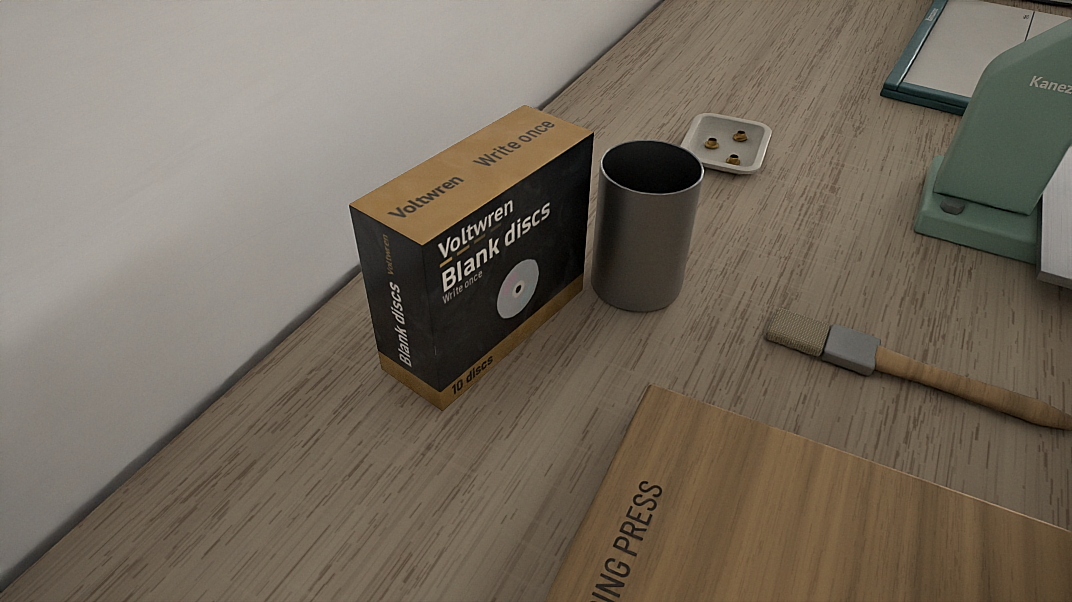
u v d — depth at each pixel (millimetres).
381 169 532
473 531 378
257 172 424
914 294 520
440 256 365
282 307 484
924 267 543
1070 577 339
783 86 765
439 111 575
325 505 388
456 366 425
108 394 382
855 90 760
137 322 383
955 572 340
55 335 343
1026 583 337
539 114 448
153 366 403
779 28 882
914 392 451
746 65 803
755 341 483
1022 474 407
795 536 353
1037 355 476
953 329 494
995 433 428
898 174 639
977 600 330
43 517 371
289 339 480
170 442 418
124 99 335
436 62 549
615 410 438
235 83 389
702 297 515
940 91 725
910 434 427
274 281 468
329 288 523
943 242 566
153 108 350
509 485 399
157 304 391
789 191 617
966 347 481
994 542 352
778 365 467
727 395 448
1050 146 516
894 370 453
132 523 379
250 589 353
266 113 415
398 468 406
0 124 291
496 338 449
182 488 395
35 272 325
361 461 409
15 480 350
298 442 419
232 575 359
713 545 349
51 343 343
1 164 297
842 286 526
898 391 452
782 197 610
